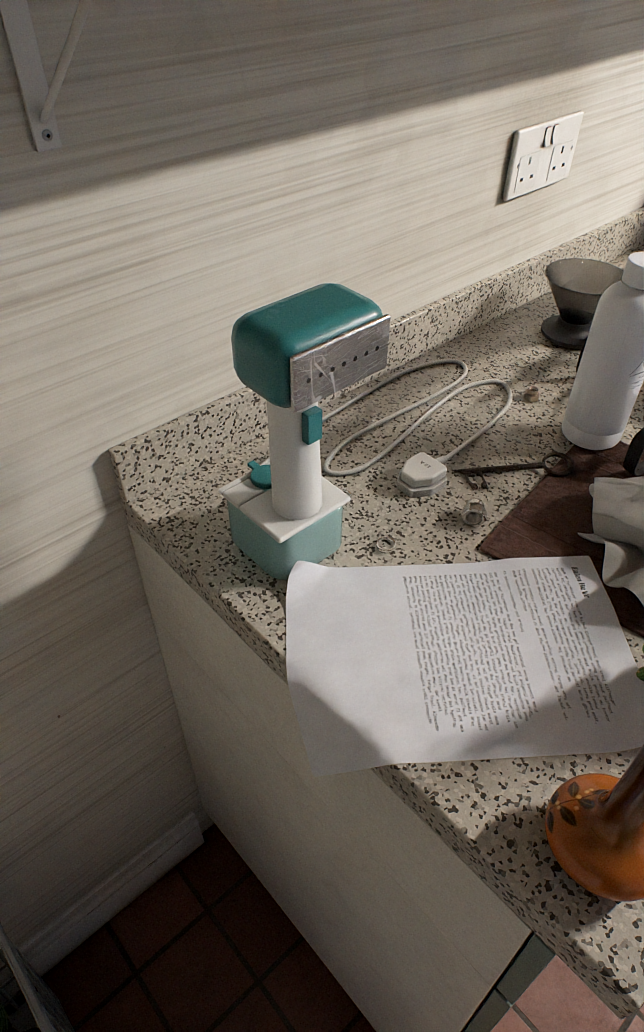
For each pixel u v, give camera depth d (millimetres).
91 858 1145
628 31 933
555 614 653
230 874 1333
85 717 933
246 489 674
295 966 1225
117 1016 1171
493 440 846
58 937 1180
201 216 647
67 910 1176
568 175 1019
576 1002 1194
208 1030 1159
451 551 712
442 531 732
